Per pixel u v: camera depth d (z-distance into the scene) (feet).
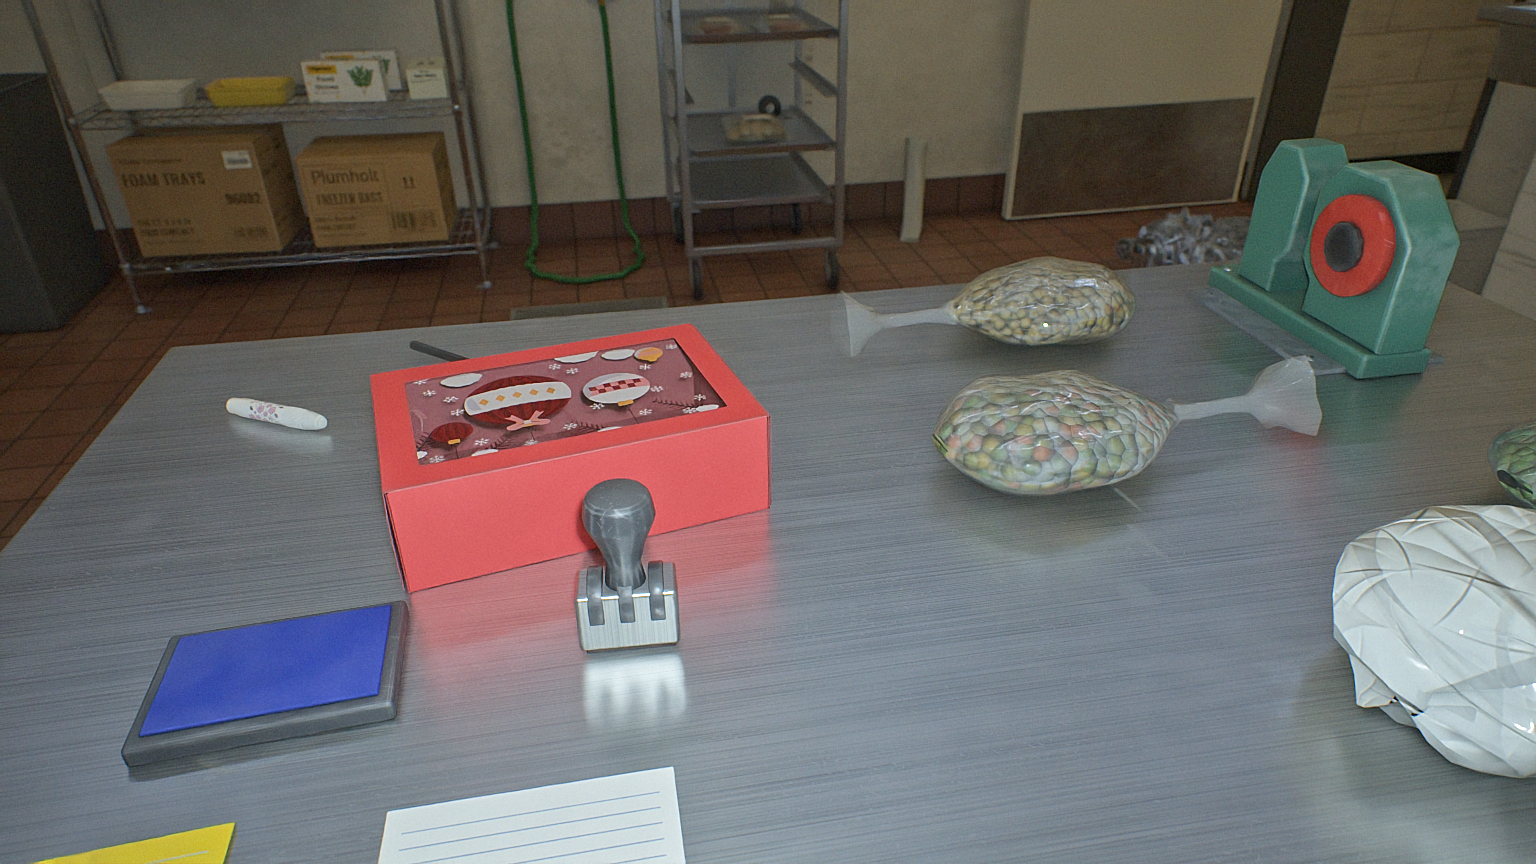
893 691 1.667
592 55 11.955
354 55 11.056
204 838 1.432
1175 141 13.204
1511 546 1.547
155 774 1.546
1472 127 10.346
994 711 1.625
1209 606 1.847
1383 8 13.464
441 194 11.225
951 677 1.694
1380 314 2.566
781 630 1.804
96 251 11.485
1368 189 2.566
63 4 10.812
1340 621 1.553
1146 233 10.671
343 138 11.538
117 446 2.433
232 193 10.760
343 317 10.801
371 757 1.564
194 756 1.575
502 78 11.902
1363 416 2.465
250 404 2.514
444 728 1.613
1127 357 2.781
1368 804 1.462
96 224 11.908
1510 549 1.541
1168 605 1.851
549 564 1.989
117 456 2.391
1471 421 2.435
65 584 1.963
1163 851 1.395
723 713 1.629
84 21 10.921
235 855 1.416
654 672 1.715
